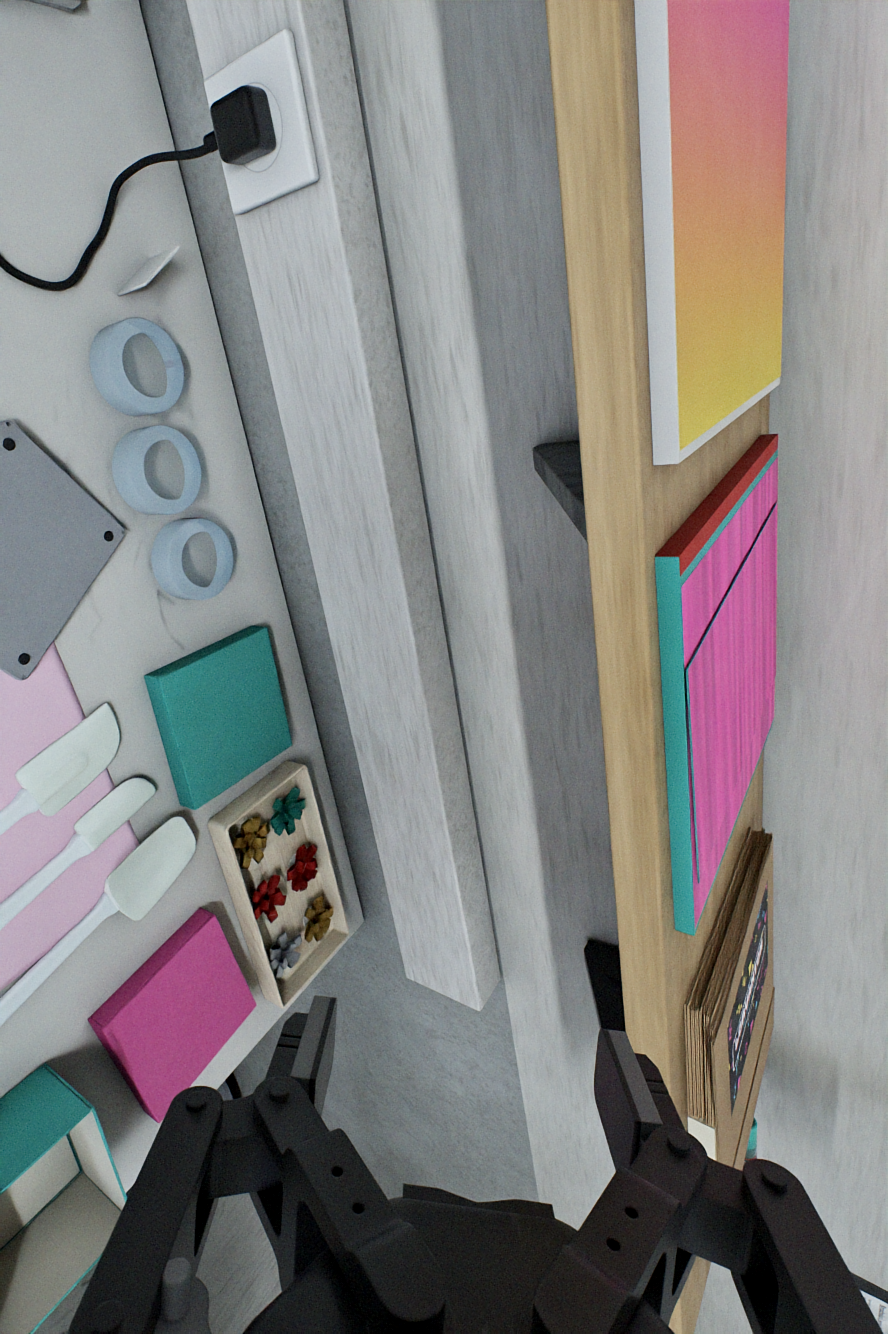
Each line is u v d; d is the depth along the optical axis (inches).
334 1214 5.17
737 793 15.38
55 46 20.49
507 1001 31.93
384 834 28.91
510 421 20.77
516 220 18.45
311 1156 5.66
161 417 24.27
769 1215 5.63
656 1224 5.26
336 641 25.98
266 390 25.97
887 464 15.83
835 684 18.32
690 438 10.24
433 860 27.69
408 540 22.95
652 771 11.51
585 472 10.18
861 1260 25.55
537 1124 34.40
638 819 12.04
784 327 15.96
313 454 23.03
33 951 22.20
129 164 22.59
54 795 21.96
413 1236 4.93
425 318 21.08
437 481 23.11
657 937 12.82
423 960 30.86
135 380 23.38
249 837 27.90
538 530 21.64
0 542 19.94
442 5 17.49
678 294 9.25
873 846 19.39
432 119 18.70
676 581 10.50
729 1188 6.09
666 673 11.24
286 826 30.16
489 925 29.87
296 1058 7.12
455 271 19.96
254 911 29.05
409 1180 45.58
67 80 20.83
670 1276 5.54
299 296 20.90
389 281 21.30
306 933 31.74
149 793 24.69
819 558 17.38
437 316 20.82
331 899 32.82
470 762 27.32
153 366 23.86
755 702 15.86
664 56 8.24
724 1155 16.21
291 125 18.49
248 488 27.60
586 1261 4.86
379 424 21.28
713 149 9.96
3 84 19.48
